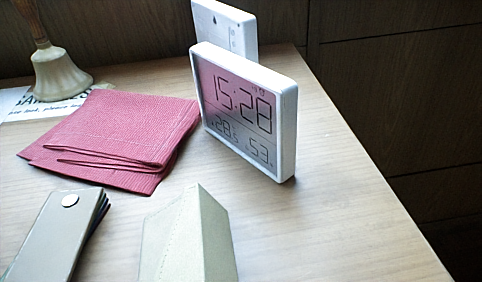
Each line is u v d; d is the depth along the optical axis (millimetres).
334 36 590
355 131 741
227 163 325
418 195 930
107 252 254
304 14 557
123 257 250
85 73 483
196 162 329
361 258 236
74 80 454
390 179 866
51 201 274
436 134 788
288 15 553
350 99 683
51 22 503
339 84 656
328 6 554
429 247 239
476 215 1033
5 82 503
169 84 462
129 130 359
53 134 379
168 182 310
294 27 568
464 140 817
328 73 636
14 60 530
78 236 245
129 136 350
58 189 313
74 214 262
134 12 513
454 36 628
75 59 544
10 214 292
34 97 452
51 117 415
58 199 276
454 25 614
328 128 358
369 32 596
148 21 525
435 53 645
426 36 619
